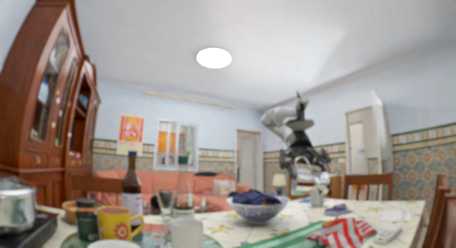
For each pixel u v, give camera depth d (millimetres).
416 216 524
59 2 752
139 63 2900
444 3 949
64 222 444
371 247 403
